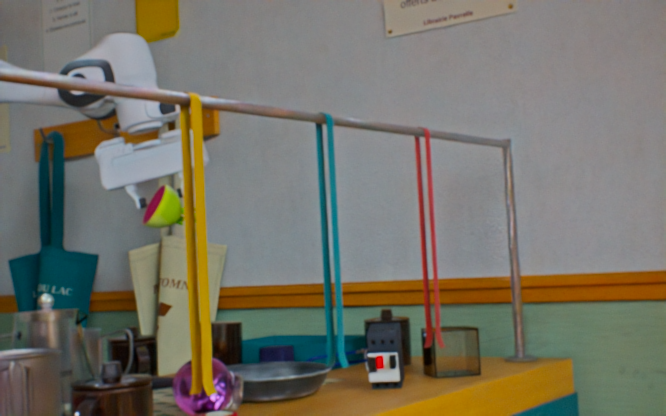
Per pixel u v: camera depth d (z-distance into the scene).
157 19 2.464
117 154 1.846
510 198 1.806
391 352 1.489
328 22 2.166
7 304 2.776
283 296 2.211
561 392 1.746
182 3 2.421
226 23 2.337
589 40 1.824
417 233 2.029
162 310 2.293
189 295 1.141
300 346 1.833
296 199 2.210
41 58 2.720
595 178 1.814
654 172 1.752
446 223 1.991
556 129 1.858
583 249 1.825
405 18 2.048
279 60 2.244
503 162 1.816
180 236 2.320
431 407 1.387
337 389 1.540
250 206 2.287
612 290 1.779
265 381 1.409
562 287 1.833
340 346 1.340
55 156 2.606
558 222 1.854
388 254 2.069
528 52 1.893
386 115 2.076
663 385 1.737
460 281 1.948
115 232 2.546
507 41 1.919
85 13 2.618
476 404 1.492
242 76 2.306
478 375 1.619
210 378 1.132
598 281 1.785
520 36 1.903
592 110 1.819
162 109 1.821
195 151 1.139
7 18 2.815
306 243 2.192
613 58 1.797
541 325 1.870
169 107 1.821
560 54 1.856
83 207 2.618
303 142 2.201
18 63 2.784
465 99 1.970
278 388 1.417
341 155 2.141
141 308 2.324
